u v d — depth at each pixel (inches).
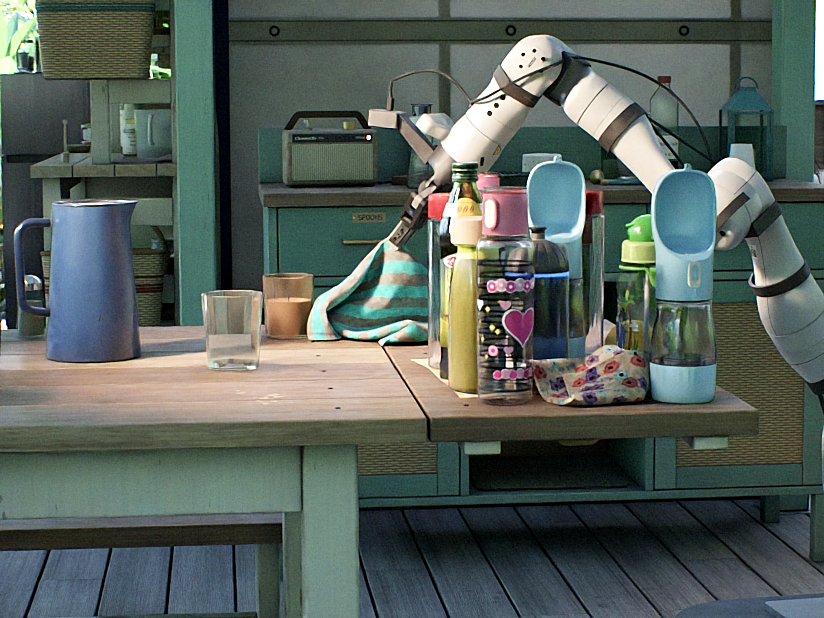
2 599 156.66
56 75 175.59
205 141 176.13
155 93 181.81
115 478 77.99
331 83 184.98
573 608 153.35
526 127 177.13
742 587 159.39
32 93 313.57
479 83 186.42
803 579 161.80
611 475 170.19
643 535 178.25
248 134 184.79
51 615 151.83
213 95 183.48
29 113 313.89
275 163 175.03
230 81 183.67
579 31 186.79
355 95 185.17
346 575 79.12
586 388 81.00
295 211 159.04
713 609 110.60
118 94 181.45
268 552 108.56
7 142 314.05
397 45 184.97
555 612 152.22
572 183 90.31
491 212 78.76
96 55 175.69
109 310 92.82
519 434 77.59
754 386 165.24
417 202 98.82
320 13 184.24
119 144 215.00
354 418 76.89
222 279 185.67
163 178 216.61
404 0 184.60
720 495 165.81
